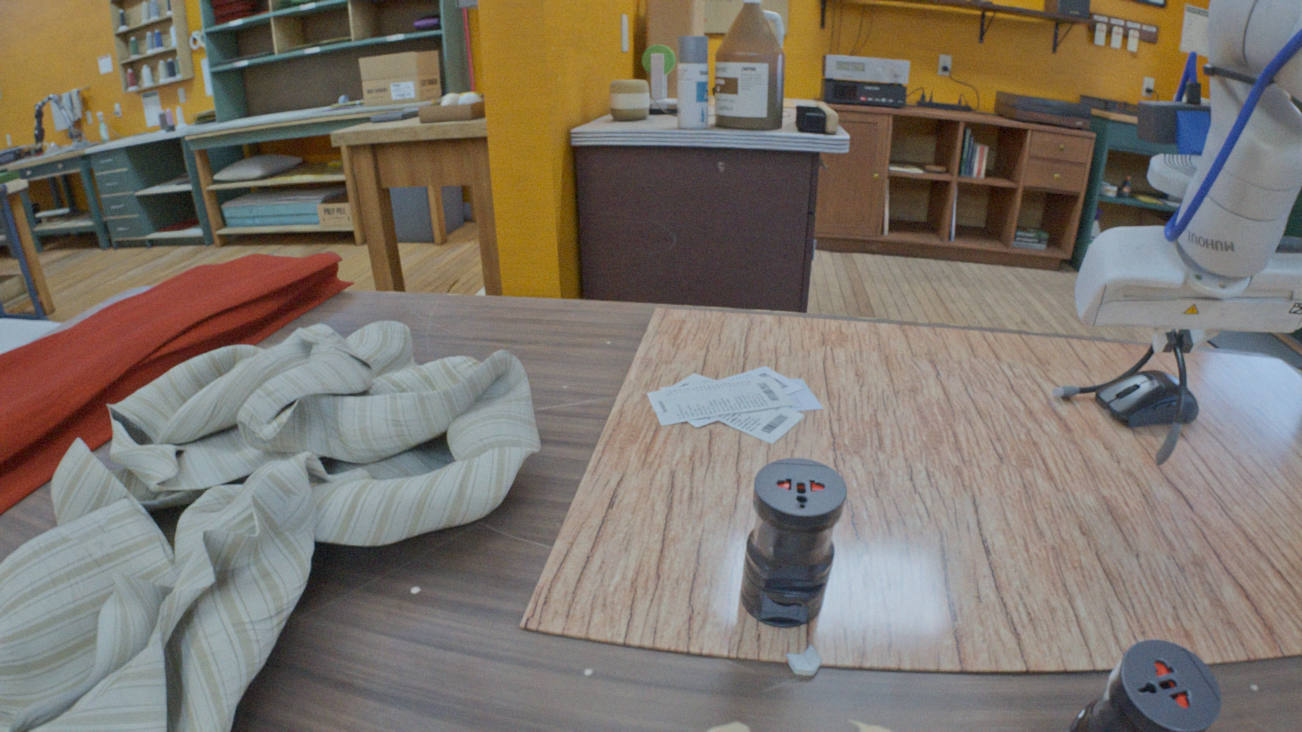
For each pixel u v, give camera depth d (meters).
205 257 3.675
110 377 0.538
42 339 0.600
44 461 0.462
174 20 3.592
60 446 0.483
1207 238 0.326
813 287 2.861
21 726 0.206
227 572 0.317
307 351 0.489
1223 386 0.561
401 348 0.582
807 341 0.672
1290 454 0.441
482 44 1.175
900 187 3.492
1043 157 2.844
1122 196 2.918
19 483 0.432
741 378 0.600
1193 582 0.332
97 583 0.291
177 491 0.409
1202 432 0.486
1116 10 2.740
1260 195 0.276
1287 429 0.477
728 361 0.634
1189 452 0.460
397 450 0.444
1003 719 0.274
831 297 2.750
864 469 0.470
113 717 0.226
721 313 0.742
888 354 0.643
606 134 1.327
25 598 0.252
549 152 1.262
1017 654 0.307
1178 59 2.760
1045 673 0.295
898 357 0.636
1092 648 0.302
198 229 4.000
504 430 0.439
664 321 0.723
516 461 0.422
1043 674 0.295
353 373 0.470
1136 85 2.901
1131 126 2.665
